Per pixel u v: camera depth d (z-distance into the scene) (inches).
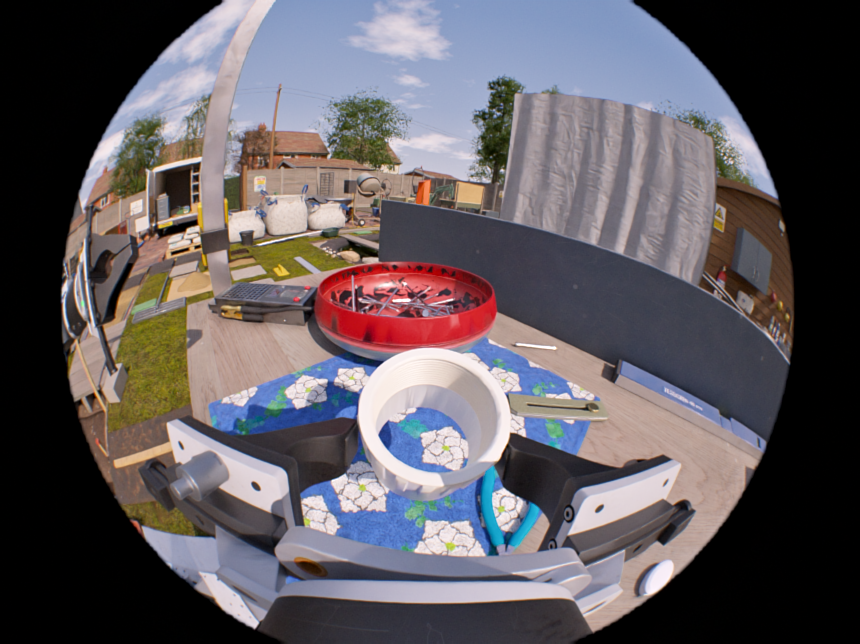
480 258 22.20
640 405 12.08
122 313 60.87
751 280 42.18
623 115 33.96
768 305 34.55
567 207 50.65
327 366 13.44
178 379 44.18
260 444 2.65
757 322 43.24
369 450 3.67
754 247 36.93
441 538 6.17
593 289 16.11
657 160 32.69
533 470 3.35
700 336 10.71
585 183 45.88
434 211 24.31
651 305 13.27
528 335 19.16
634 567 3.22
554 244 17.36
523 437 4.23
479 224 21.34
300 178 361.53
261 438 2.83
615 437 10.09
